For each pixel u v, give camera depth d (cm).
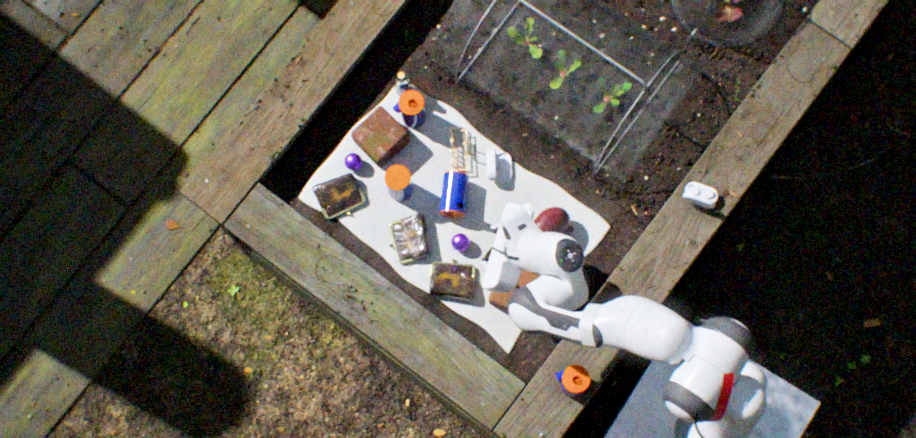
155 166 402.0
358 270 328.8
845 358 382.9
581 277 299.9
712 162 332.0
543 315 293.4
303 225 331.7
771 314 386.6
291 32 410.2
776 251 390.5
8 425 386.2
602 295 325.5
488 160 336.2
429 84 346.1
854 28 338.6
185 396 386.1
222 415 384.5
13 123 406.4
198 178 335.1
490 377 322.1
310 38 342.4
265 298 392.2
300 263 329.6
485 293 333.5
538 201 338.3
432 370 322.9
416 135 343.0
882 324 385.0
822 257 390.1
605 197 338.4
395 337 324.9
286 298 391.8
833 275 388.8
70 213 399.6
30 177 402.6
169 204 399.3
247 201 333.5
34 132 405.6
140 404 386.2
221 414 384.6
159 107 406.1
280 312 390.9
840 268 389.2
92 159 403.1
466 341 324.2
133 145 403.7
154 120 405.2
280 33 410.3
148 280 394.3
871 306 386.2
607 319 284.1
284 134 336.9
